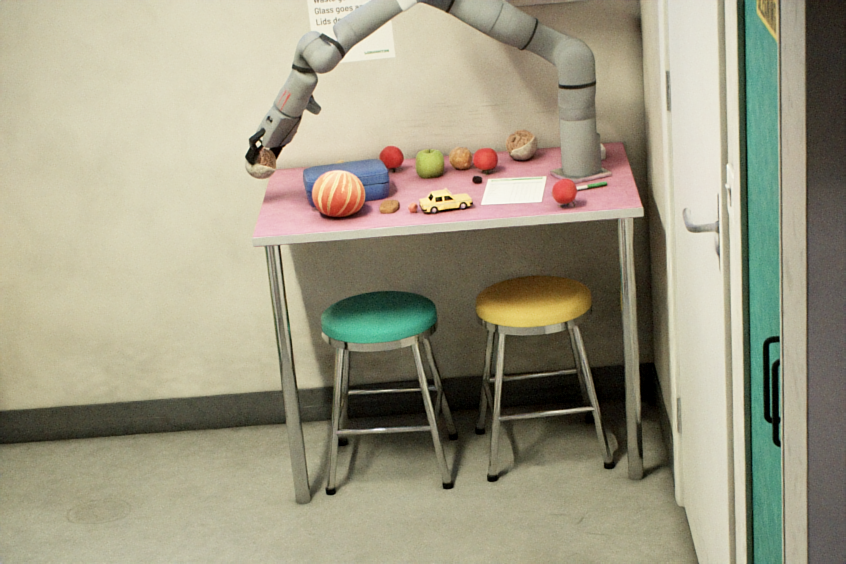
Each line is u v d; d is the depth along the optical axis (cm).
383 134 513.9
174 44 504.5
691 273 418.7
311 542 479.3
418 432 534.6
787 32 197.2
